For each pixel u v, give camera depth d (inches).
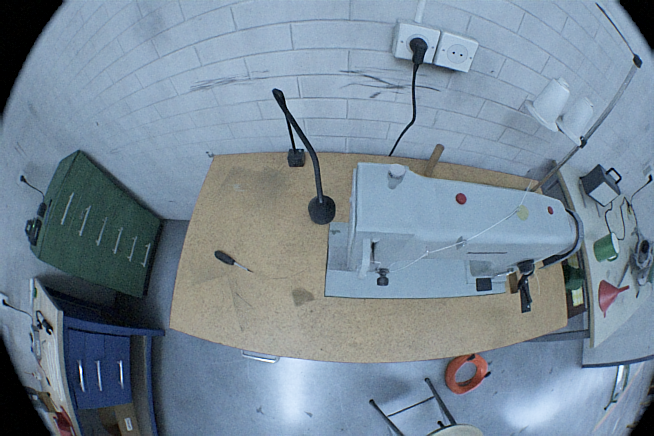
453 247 10.74
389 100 21.00
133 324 35.42
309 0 11.30
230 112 22.55
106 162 27.56
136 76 14.24
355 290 18.82
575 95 12.43
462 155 27.36
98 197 27.48
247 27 13.09
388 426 29.00
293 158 22.83
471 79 16.62
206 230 21.06
